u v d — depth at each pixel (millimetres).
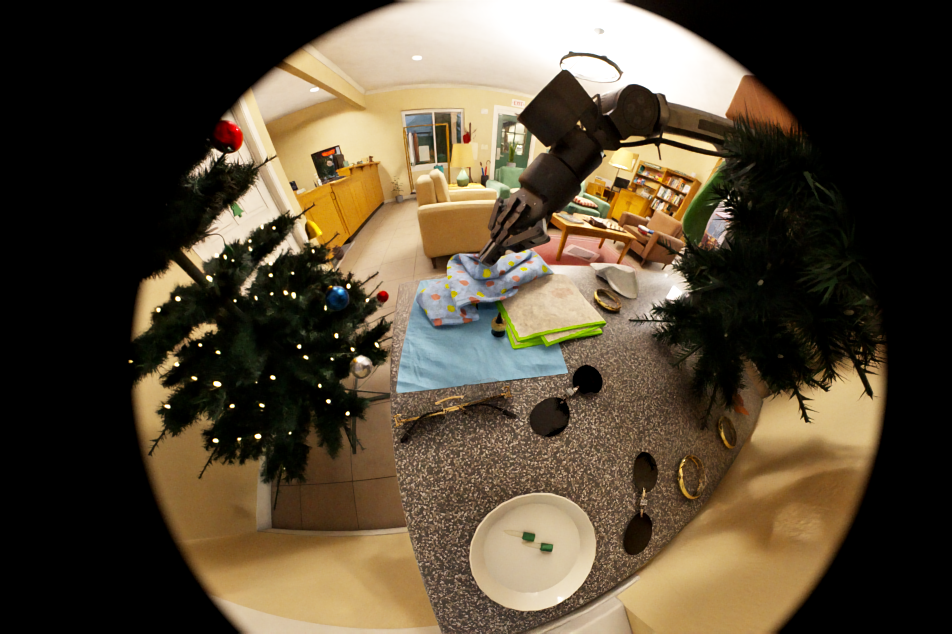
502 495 162
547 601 97
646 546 130
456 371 228
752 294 82
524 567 122
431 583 105
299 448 376
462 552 128
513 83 1454
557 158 147
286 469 302
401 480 156
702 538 116
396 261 1640
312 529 479
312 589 124
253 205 434
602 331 293
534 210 188
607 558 128
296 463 325
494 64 926
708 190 316
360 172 1812
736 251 89
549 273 343
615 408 223
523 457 185
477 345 251
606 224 1703
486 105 1974
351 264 1618
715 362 151
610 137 113
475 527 143
